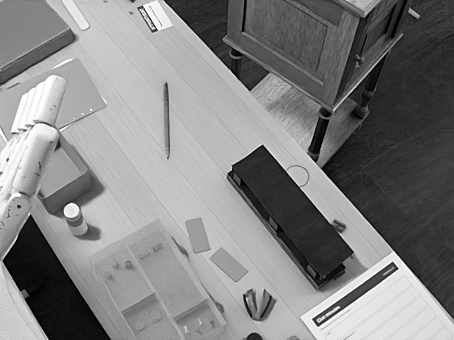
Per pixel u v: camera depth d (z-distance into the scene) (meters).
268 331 1.011
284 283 1.054
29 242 1.560
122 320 1.015
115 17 1.353
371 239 1.098
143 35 1.327
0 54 1.245
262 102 1.669
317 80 1.246
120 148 1.183
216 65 1.289
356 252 1.085
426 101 1.816
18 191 0.264
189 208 1.122
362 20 1.059
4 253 0.271
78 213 1.023
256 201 1.107
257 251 1.083
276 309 1.031
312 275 1.032
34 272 1.519
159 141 1.192
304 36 1.176
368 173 1.685
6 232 0.266
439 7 2.023
